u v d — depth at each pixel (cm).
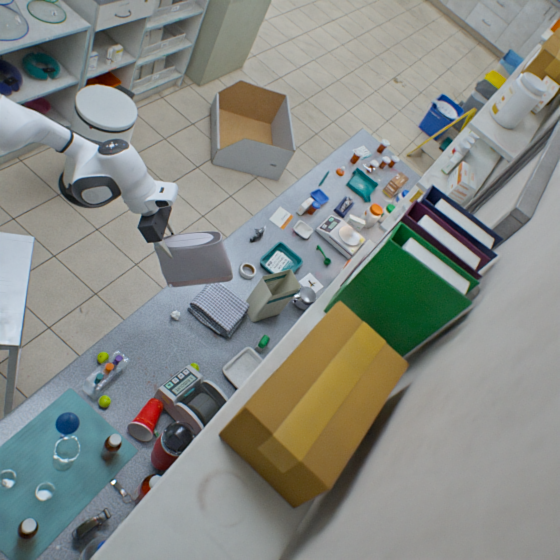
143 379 171.4
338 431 73.5
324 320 83.3
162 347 180.3
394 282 87.3
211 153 377.1
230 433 75.2
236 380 184.5
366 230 257.8
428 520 48.2
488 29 690.9
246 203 365.4
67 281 279.6
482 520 41.0
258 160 373.3
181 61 390.2
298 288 193.7
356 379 79.5
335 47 540.2
